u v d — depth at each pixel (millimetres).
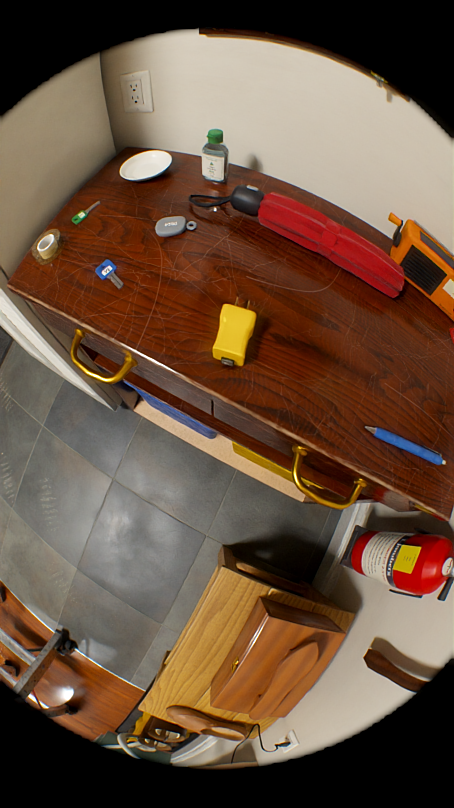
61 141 320
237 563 955
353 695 357
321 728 316
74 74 182
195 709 515
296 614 551
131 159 409
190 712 492
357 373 327
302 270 361
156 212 388
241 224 380
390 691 249
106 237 378
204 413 673
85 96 274
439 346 339
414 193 296
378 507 848
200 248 368
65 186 410
